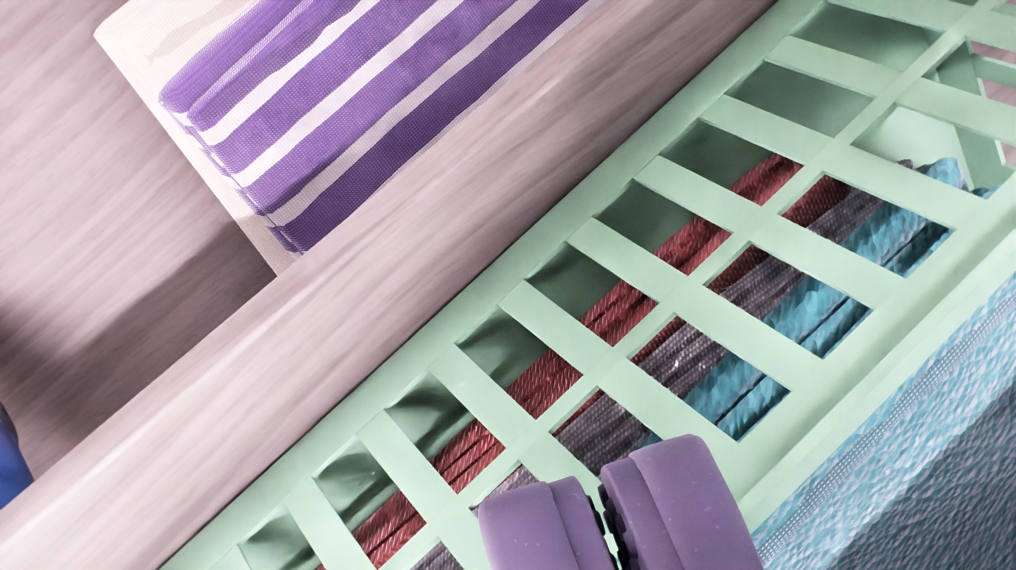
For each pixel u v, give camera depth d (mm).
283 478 422
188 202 751
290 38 650
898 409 410
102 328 755
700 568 132
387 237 421
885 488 425
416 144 716
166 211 746
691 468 142
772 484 327
